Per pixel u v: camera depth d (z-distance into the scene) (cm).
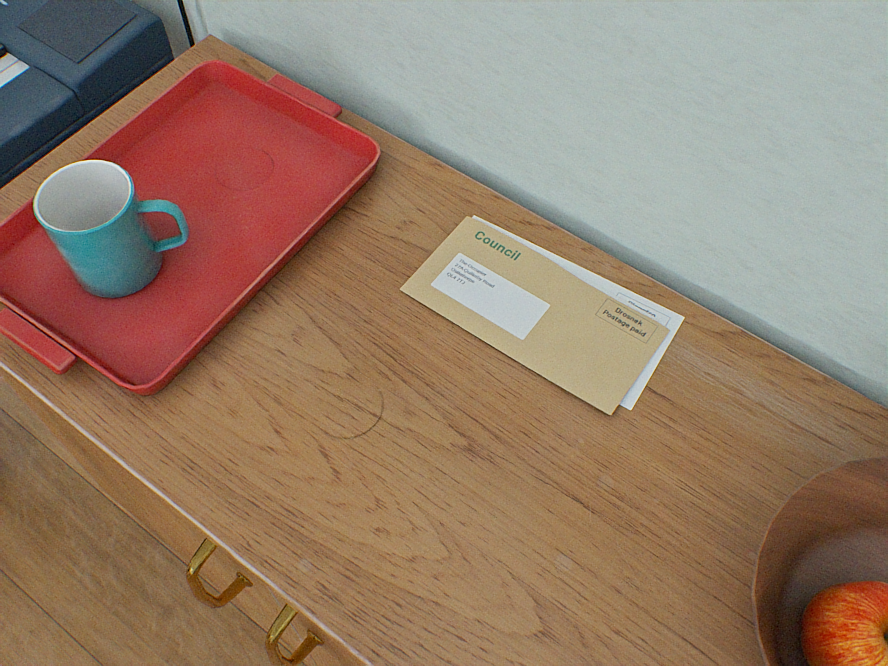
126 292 75.9
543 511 66.3
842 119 57.3
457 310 75.9
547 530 65.5
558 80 71.0
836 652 54.0
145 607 137.1
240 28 95.6
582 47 66.9
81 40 93.8
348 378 72.6
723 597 62.8
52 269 78.3
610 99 68.9
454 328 75.3
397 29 79.1
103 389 72.1
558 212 83.4
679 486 67.4
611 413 70.2
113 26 94.5
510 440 69.5
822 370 75.9
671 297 77.0
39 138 91.0
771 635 57.3
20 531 143.8
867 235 62.7
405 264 79.0
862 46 53.0
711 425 70.2
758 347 74.2
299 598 62.8
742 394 71.8
